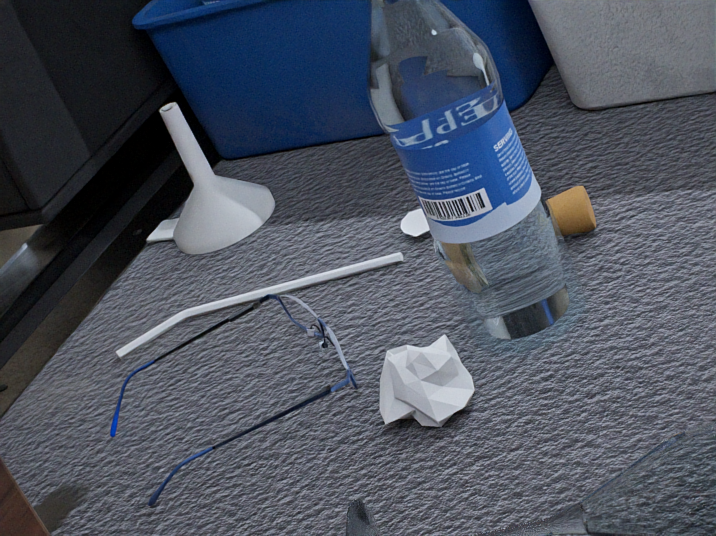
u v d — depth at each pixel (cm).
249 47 112.8
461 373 79.8
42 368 103.6
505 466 75.3
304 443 83.8
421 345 87.5
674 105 100.0
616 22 98.5
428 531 73.4
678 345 77.9
